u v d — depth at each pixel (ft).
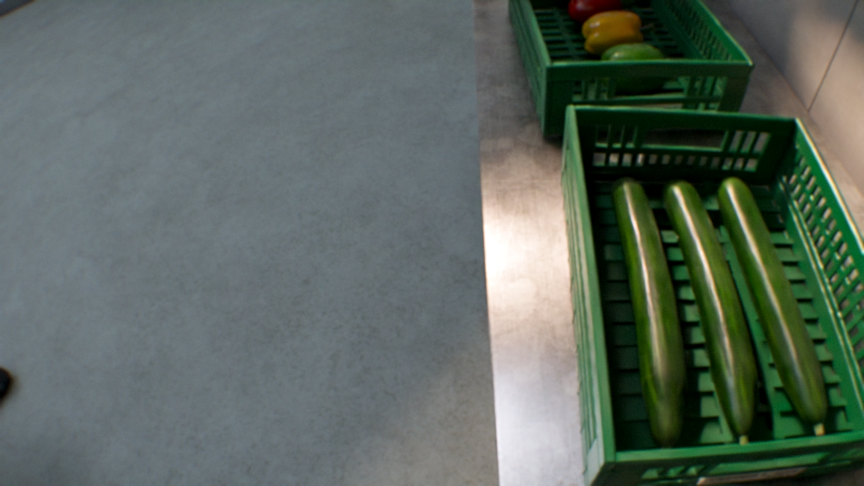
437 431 2.237
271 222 2.935
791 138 1.905
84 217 3.028
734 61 2.071
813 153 1.749
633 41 2.497
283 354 2.446
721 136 2.363
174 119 3.600
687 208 1.854
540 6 3.011
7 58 4.975
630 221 1.827
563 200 2.019
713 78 2.136
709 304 1.641
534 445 1.551
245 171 3.200
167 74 4.026
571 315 1.809
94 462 2.077
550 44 2.787
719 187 1.948
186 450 2.149
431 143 3.294
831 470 1.411
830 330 1.675
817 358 1.512
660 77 2.294
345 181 3.112
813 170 1.759
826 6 2.291
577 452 1.537
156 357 2.423
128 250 2.841
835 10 2.224
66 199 3.148
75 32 4.998
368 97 3.608
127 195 3.127
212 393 2.319
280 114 3.539
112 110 3.773
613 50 2.300
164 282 2.697
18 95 4.236
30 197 3.196
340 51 4.013
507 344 1.747
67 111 3.864
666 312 1.594
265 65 3.959
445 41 4.040
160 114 3.659
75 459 2.076
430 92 3.620
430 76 3.741
